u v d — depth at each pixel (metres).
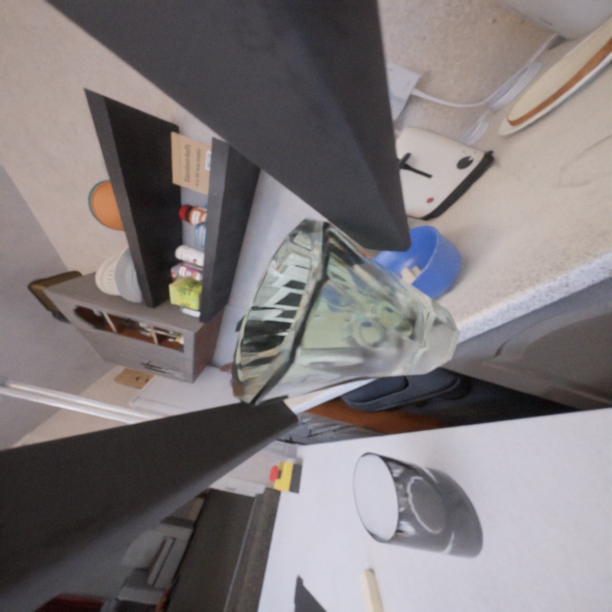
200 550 2.482
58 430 1.588
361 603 0.258
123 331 1.158
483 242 0.282
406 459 0.300
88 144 0.657
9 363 1.143
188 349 1.063
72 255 1.077
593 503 0.152
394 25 0.402
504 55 0.407
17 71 0.549
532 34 0.385
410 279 0.328
